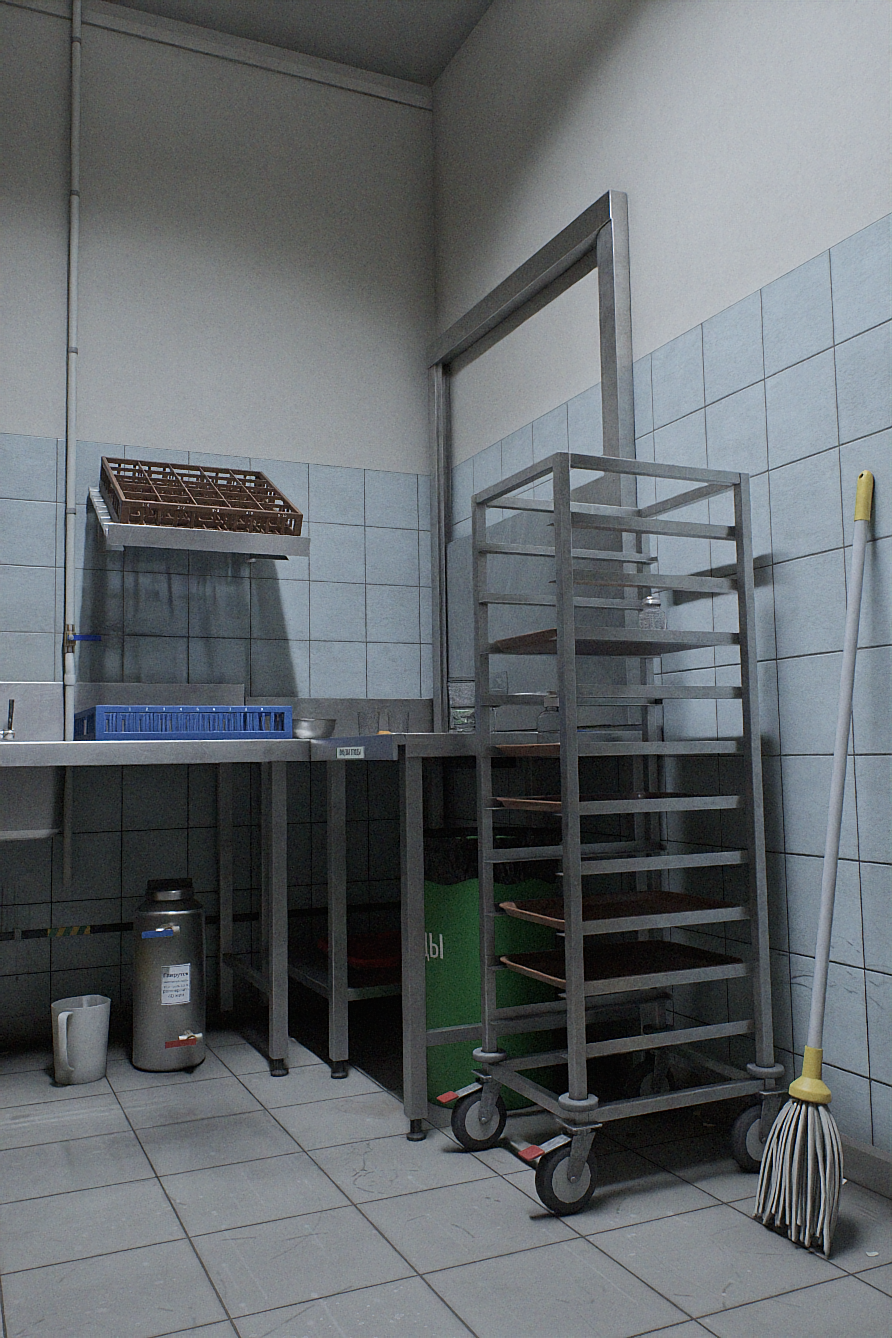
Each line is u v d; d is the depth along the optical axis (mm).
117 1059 2964
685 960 2286
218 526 3104
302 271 3699
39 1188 2077
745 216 2377
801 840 2186
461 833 2868
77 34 3400
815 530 2167
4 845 3162
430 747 2355
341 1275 1707
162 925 2840
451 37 3696
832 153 2144
